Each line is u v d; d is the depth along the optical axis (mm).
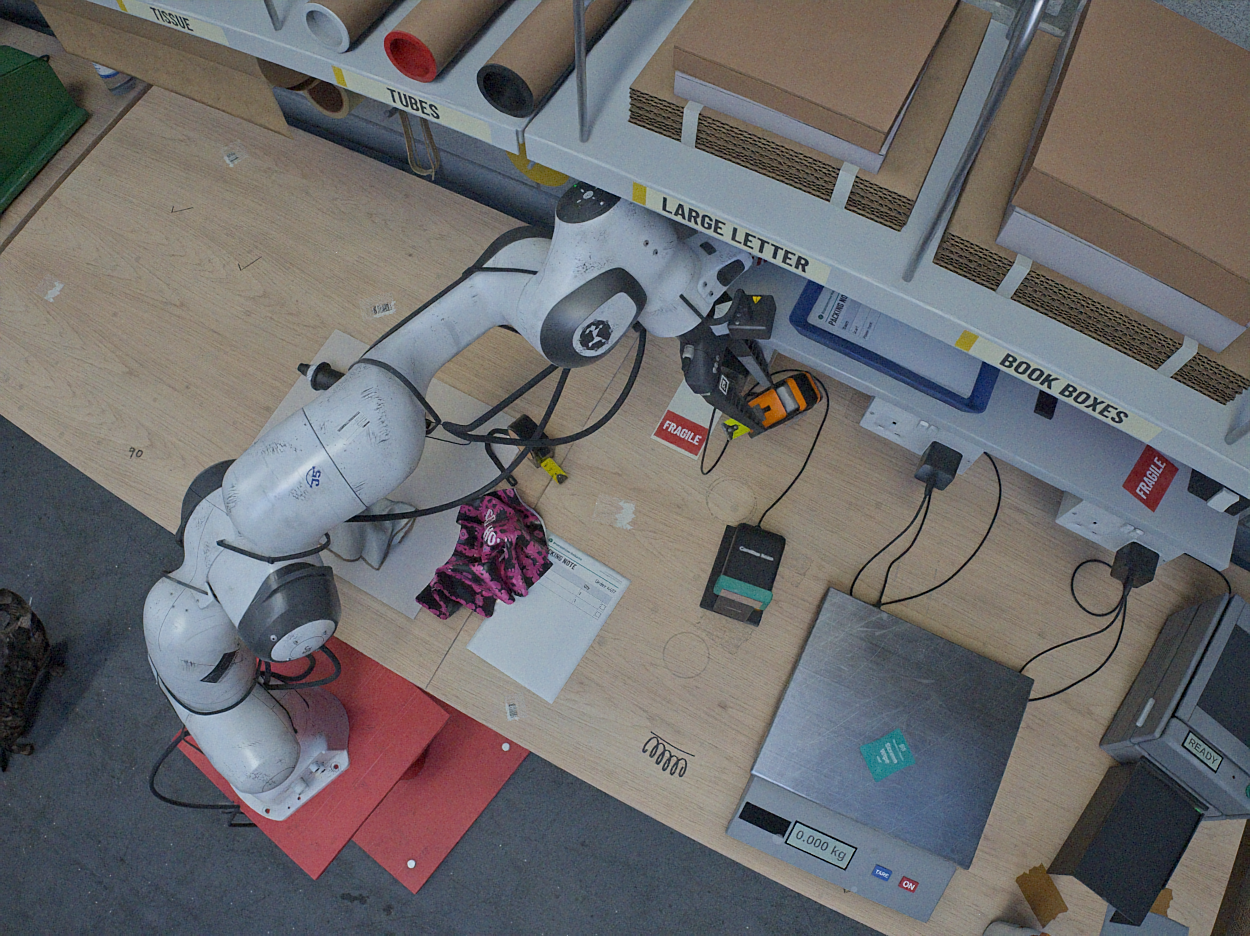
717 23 631
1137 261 553
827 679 1144
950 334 645
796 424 1370
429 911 1887
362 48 738
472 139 1502
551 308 790
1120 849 1045
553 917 1887
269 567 773
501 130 705
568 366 833
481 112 706
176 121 1623
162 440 1353
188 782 1985
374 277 1471
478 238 1502
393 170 1563
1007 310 636
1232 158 551
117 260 1491
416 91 715
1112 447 976
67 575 2179
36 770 1978
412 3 761
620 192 701
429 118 737
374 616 1249
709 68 624
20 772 1973
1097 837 1047
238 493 735
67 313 1448
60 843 1911
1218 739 1013
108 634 2121
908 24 637
